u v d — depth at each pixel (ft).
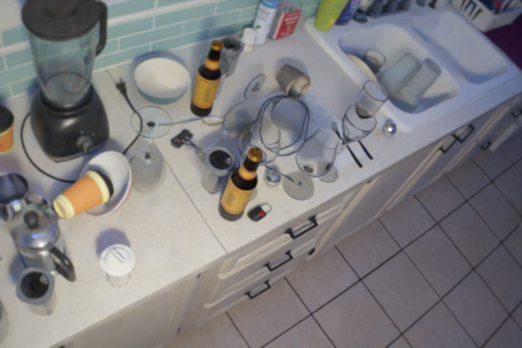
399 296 7.100
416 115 4.775
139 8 3.719
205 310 5.071
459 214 8.420
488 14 6.135
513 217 8.817
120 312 3.002
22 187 3.021
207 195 3.620
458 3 6.490
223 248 3.432
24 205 2.828
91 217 3.246
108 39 3.784
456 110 5.146
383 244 7.560
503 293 7.701
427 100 5.762
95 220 3.243
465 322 7.161
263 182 3.835
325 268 7.019
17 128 3.457
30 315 2.755
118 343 4.051
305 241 5.366
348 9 5.067
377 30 5.594
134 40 3.986
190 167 3.717
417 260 7.574
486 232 8.373
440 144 5.629
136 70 3.853
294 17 4.739
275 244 4.445
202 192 3.622
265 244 4.321
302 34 5.092
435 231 8.027
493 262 8.022
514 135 9.899
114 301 2.972
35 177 3.282
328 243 6.499
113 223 3.271
